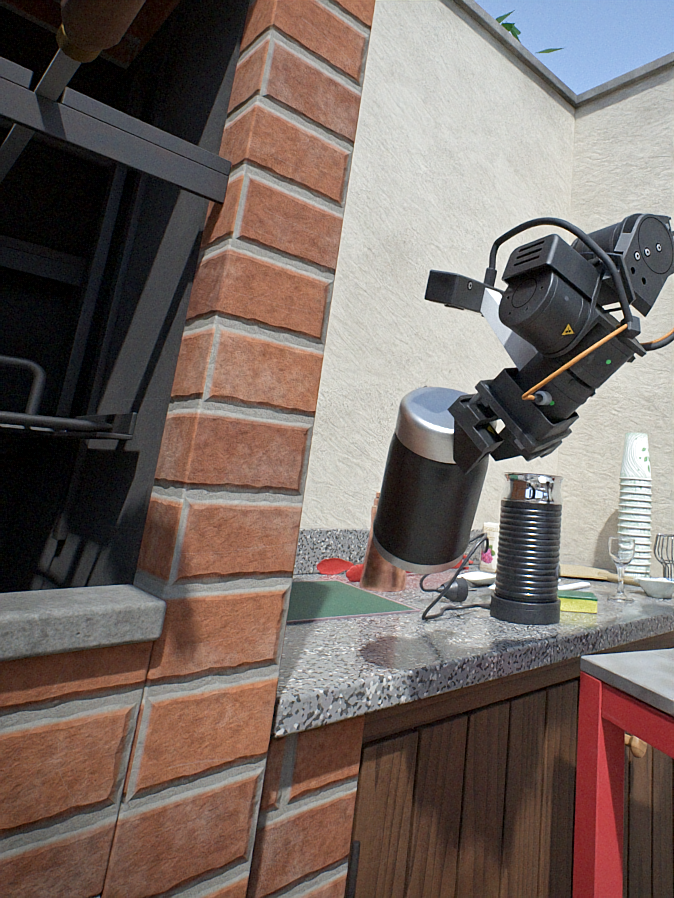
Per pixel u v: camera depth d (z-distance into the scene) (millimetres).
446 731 654
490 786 695
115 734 386
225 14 605
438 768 641
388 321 1318
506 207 1667
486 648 692
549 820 766
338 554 1144
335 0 574
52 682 365
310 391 515
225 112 545
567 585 1159
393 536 542
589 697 698
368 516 1230
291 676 545
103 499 532
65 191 815
